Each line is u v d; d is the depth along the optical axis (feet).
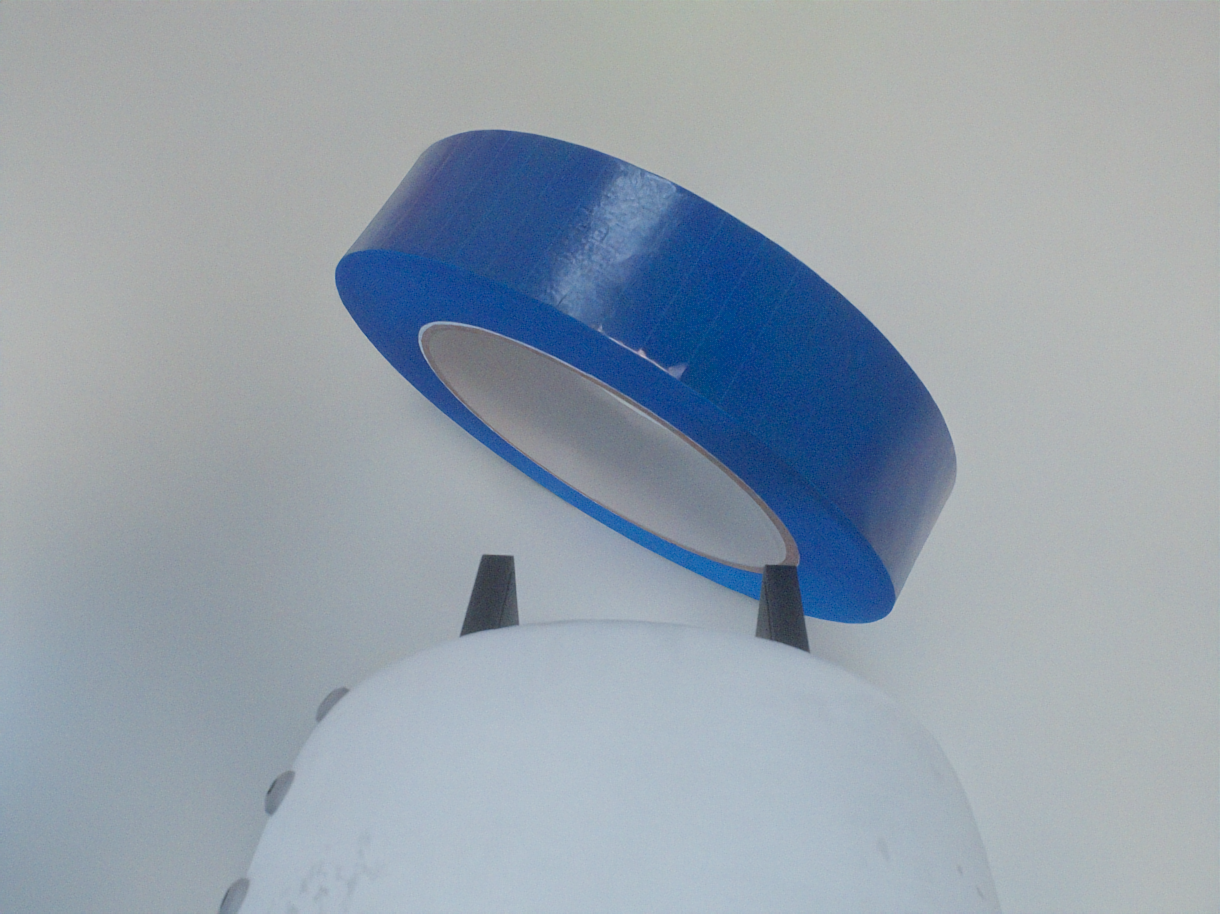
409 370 0.637
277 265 0.865
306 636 0.742
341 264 0.492
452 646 0.296
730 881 0.210
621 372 0.401
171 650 0.750
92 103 0.971
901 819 0.243
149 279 0.878
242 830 0.695
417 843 0.224
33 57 1.012
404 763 0.250
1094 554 0.696
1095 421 0.731
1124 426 0.727
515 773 0.237
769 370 0.382
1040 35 0.865
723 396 0.374
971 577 0.701
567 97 0.894
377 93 0.923
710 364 0.374
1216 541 0.688
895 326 0.777
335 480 0.785
